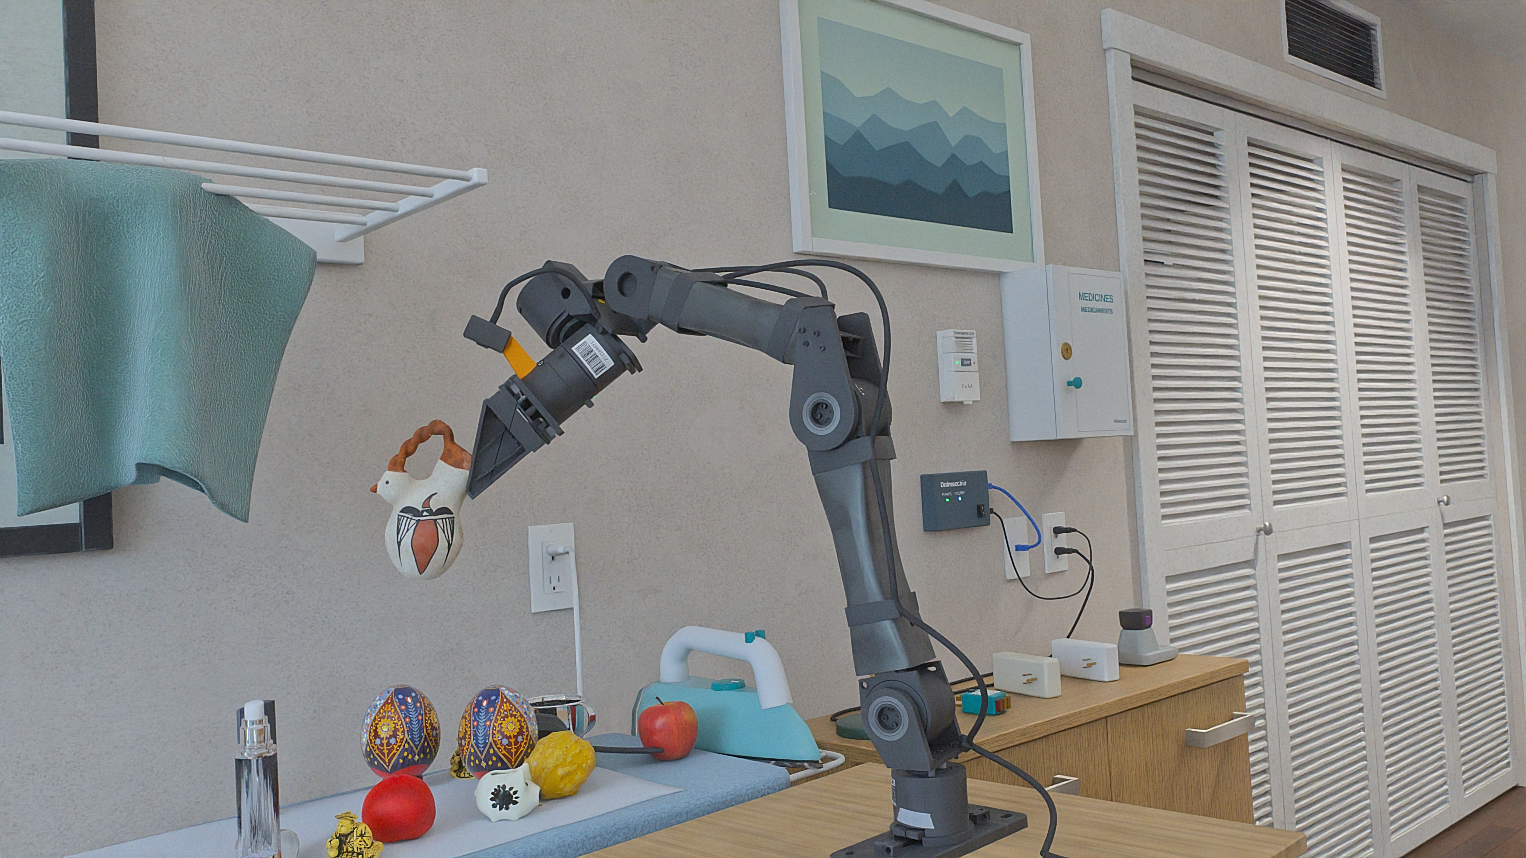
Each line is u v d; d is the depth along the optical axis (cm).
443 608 155.8
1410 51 383.1
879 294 111.2
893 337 215.4
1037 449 241.1
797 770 184.0
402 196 155.7
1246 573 299.6
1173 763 208.7
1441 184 401.4
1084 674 214.9
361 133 152.7
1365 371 357.3
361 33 153.5
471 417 160.1
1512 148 441.4
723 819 117.9
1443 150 390.2
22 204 107.2
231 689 138.1
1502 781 402.4
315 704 144.2
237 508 120.6
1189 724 212.9
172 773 133.5
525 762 123.3
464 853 106.7
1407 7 382.7
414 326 155.7
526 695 162.8
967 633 223.4
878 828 112.2
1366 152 363.2
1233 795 221.2
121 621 131.1
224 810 136.8
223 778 136.9
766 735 140.6
